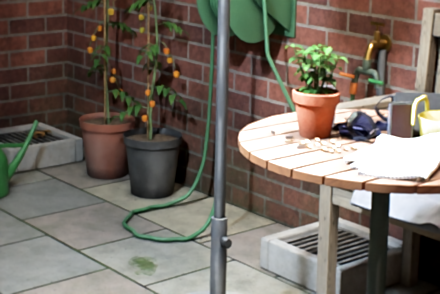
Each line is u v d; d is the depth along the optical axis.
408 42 3.798
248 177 4.577
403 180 2.176
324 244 3.442
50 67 5.587
